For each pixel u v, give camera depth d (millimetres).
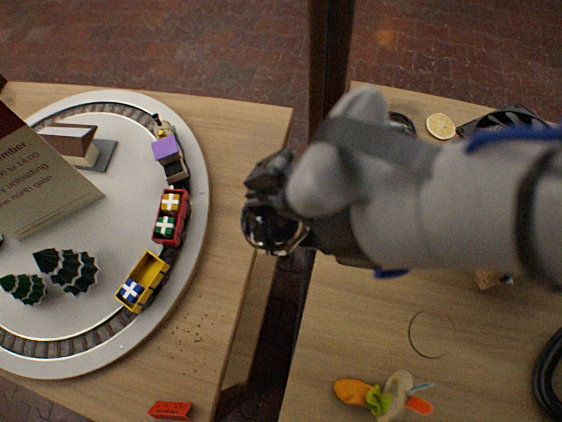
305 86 1696
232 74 1762
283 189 306
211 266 597
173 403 510
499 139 131
